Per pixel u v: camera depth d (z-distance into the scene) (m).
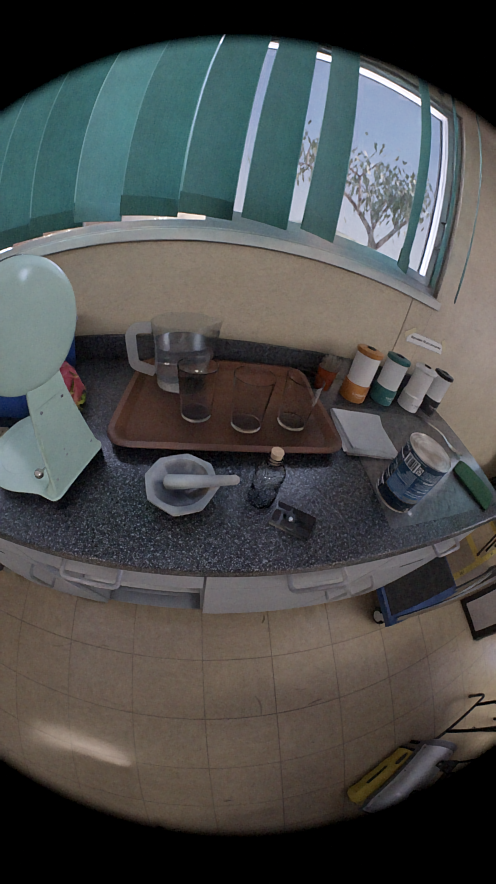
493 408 0.820
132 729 0.381
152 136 0.179
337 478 0.388
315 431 0.471
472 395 0.761
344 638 0.809
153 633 0.766
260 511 0.324
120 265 0.447
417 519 0.333
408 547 0.295
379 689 0.566
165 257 0.451
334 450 0.407
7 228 0.222
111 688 0.517
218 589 0.421
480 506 0.364
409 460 0.304
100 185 0.245
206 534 0.288
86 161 0.175
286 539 0.296
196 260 0.464
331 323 0.586
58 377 0.215
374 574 0.512
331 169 0.251
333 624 0.869
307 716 0.509
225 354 0.623
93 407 0.437
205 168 0.253
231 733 0.444
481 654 0.509
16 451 0.288
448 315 0.532
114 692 0.507
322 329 0.599
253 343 0.607
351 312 0.562
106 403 0.452
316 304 0.550
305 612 0.918
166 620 0.823
